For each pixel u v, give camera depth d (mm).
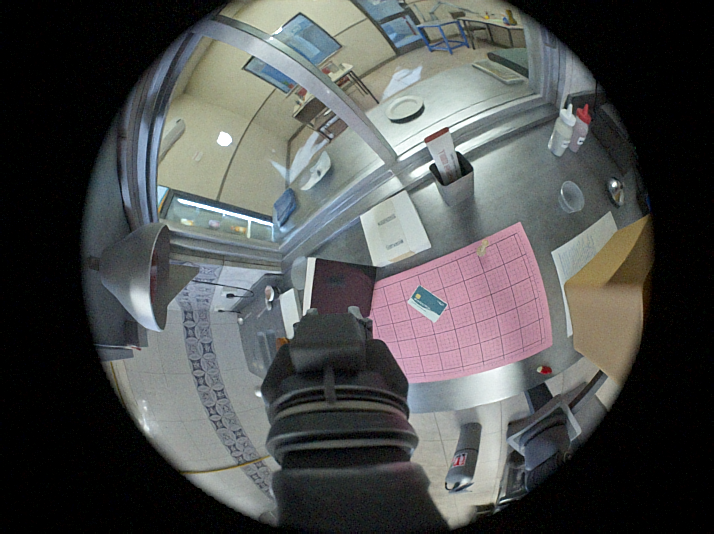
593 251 126
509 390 201
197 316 900
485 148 321
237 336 1164
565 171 172
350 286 363
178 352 578
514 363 218
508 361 227
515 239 266
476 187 328
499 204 294
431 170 311
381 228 411
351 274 363
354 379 52
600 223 105
